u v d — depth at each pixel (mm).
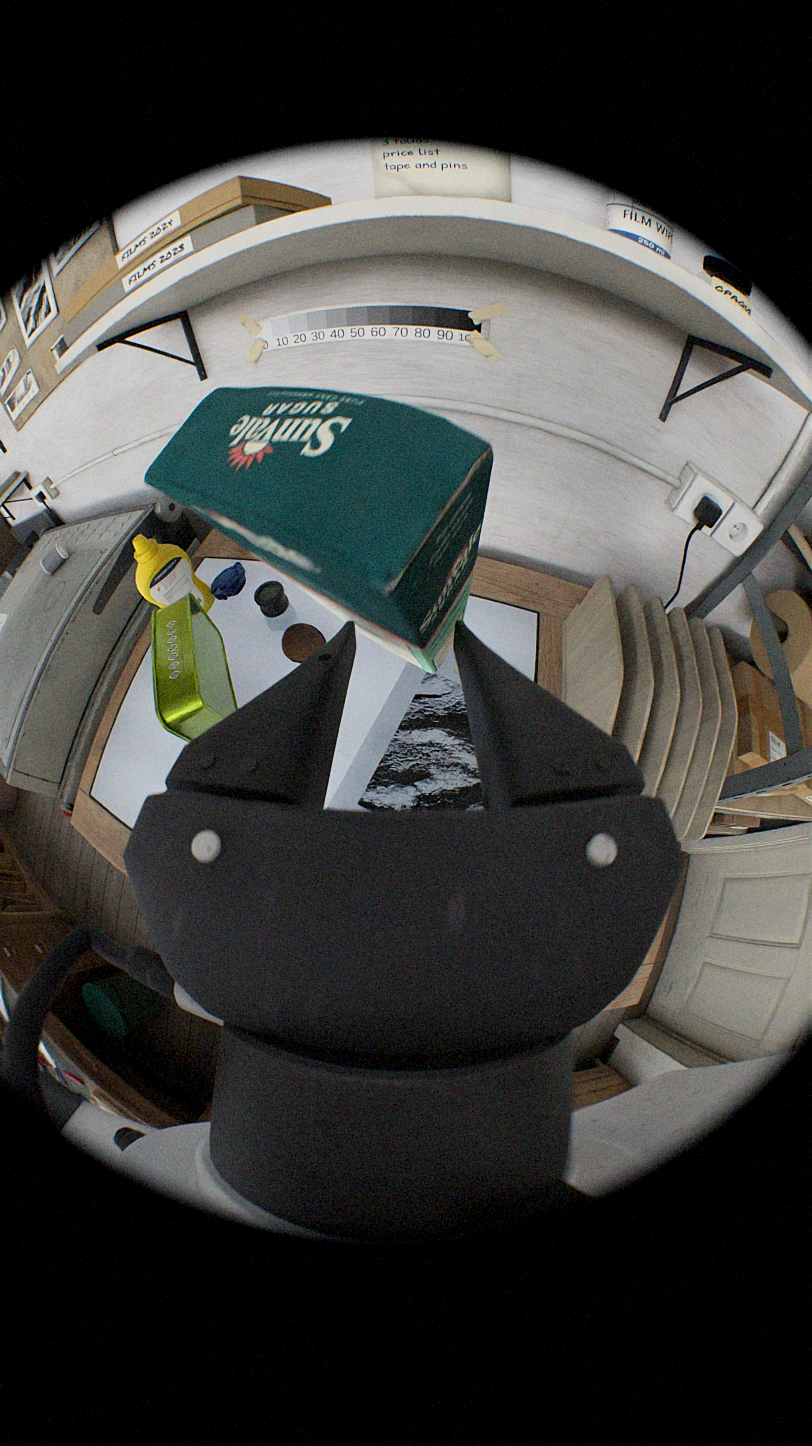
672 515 316
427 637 98
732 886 603
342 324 223
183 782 64
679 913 848
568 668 403
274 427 51
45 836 1096
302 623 456
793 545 162
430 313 194
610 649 290
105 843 339
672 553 374
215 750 71
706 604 380
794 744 156
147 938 940
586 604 369
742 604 351
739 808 317
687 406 157
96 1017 455
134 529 440
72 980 522
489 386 275
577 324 145
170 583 393
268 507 50
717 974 403
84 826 347
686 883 903
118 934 923
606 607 309
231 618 486
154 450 441
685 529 320
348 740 399
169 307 116
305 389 51
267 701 88
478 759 91
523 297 139
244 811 50
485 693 89
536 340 190
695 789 253
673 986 593
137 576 354
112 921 950
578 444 303
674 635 309
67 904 940
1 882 637
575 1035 682
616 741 67
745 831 570
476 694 96
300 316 210
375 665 439
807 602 212
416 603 60
